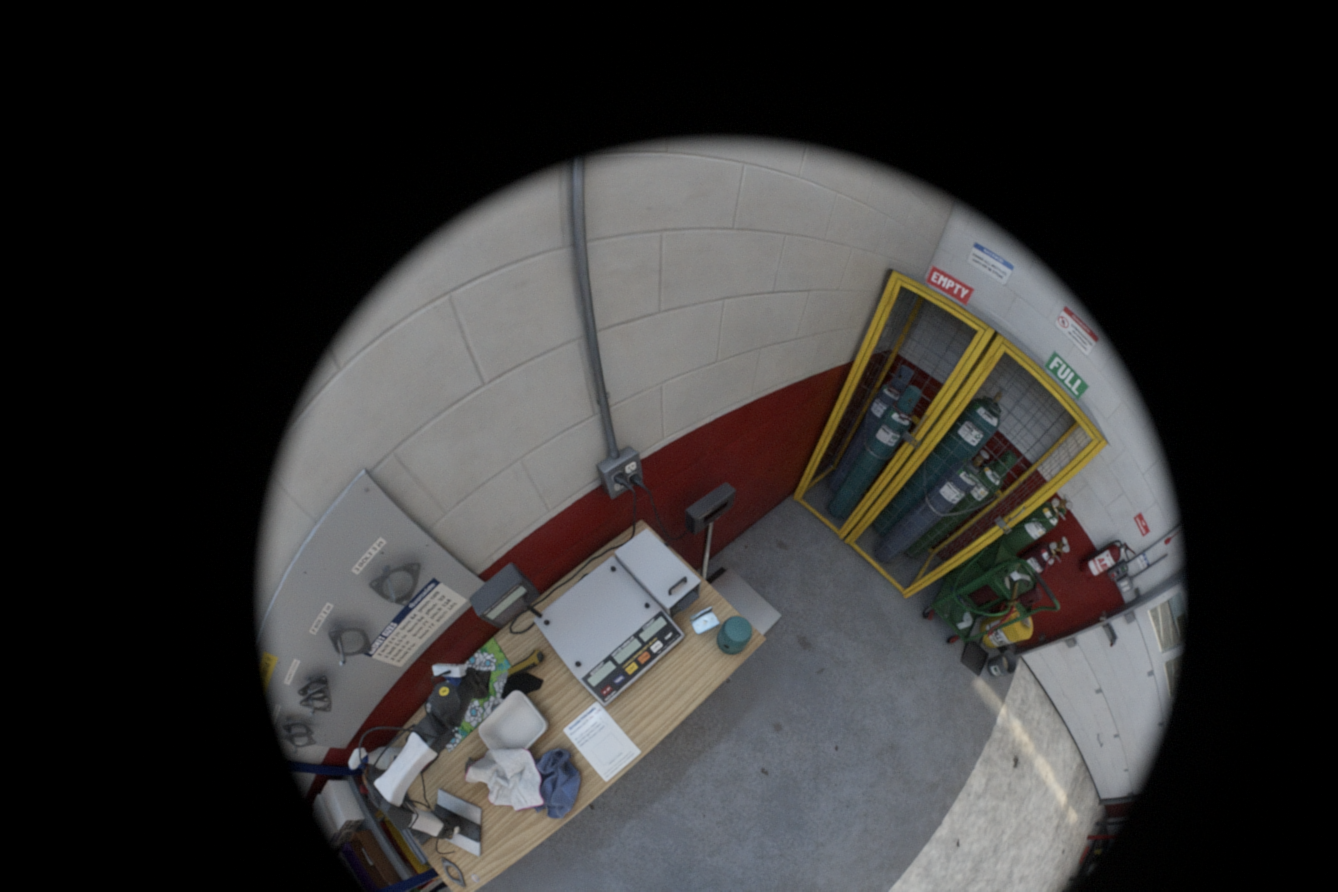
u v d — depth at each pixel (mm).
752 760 1653
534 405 506
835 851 1458
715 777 1599
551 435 595
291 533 192
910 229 573
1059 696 1816
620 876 1308
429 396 320
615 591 923
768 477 1764
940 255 778
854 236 552
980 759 1713
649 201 260
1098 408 675
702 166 209
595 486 829
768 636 1942
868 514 1929
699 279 497
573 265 315
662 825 1464
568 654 837
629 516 1066
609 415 647
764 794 1582
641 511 1099
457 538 575
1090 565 1141
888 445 1606
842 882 1371
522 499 661
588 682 826
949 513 1772
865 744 1731
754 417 1155
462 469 477
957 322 1058
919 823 1532
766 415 1206
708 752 1650
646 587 904
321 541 260
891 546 2047
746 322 704
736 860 1414
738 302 623
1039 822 1460
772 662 1882
